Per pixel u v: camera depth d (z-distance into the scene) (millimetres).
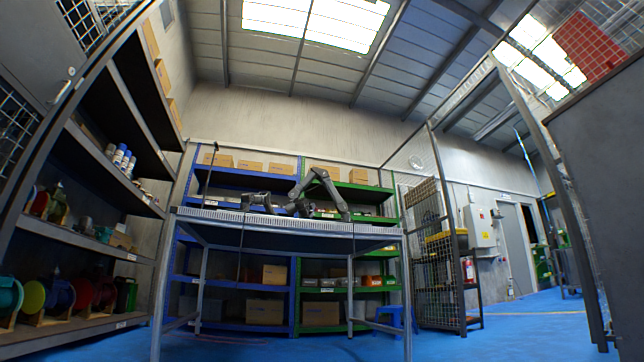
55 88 475
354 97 3791
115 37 705
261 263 2613
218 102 3383
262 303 2058
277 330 1920
